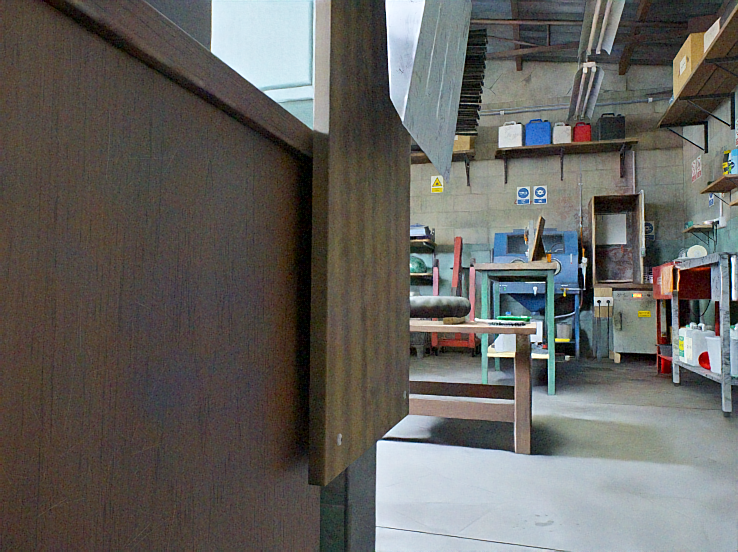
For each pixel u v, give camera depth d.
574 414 3.003
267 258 0.410
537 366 5.274
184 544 0.312
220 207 0.349
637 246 5.858
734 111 4.482
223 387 0.351
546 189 6.484
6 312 0.208
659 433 2.578
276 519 0.421
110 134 0.259
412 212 6.942
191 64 0.304
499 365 4.881
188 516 0.316
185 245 0.314
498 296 4.906
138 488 0.276
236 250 0.367
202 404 0.329
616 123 6.014
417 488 1.786
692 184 5.730
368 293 0.550
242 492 0.373
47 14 0.226
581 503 1.665
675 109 4.902
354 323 0.508
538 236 3.715
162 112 0.296
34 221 0.220
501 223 6.619
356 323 0.513
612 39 4.087
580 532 1.454
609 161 6.304
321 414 0.440
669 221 6.096
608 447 2.318
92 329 0.248
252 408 0.387
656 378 4.495
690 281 4.122
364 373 0.536
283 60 0.578
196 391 0.324
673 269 3.917
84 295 0.244
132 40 0.261
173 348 0.303
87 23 0.243
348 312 0.492
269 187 0.413
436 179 6.870
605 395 3.636
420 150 6.746
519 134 6.307
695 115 5.068
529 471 1.977
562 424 2.751
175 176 0.306
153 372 0.287
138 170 0.278
